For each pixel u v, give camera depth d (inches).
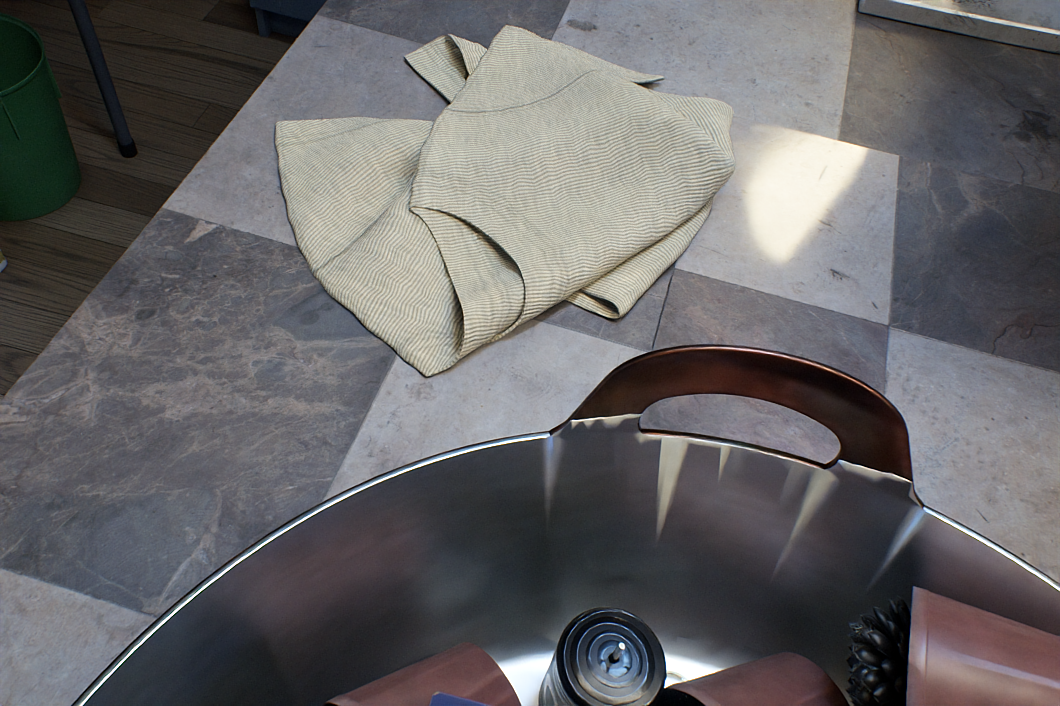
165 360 15.80
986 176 20.57
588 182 18.14
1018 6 24.00
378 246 17.29
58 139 61.76
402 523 11.52
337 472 14.74
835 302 17.87
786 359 10.73
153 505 14.15
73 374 15.48
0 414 14.90
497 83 20.63
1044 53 23.85
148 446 14.76
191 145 69.84
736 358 10.83
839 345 17.20
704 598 13.06
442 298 17.04
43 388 15.26
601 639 11.15
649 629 11.35
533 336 16.82
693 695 11.01
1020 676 10.01
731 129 20.90
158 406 15.23
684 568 12.90
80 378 15.44
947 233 19.33
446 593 12.43
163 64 75.37
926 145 21.23
